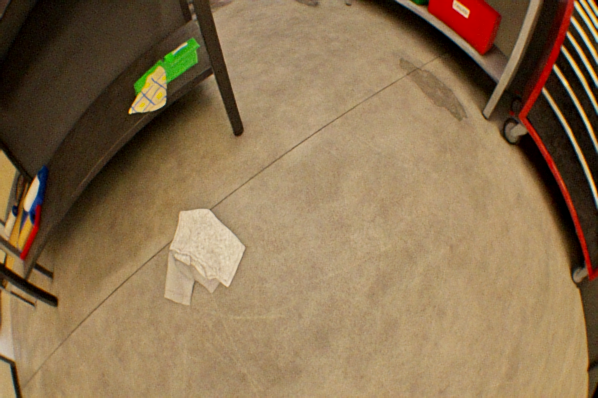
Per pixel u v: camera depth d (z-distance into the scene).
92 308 0.508
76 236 0.642
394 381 0.415
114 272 0.572
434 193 0.622
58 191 0.446
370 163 0.684
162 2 0.653
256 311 0.522
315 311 0.514
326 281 0.544
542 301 0.366
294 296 0.534
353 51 0.972
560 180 0.381
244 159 0.724
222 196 0.670
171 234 0.625
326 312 0.511
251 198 0.660
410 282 0.518
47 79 0.379
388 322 0.483
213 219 0.607
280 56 0.979
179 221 0.634
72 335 0.444
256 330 0.502
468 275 0.497
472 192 0.609
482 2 0.637
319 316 0.508
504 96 0.858
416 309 0.486
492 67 0.652
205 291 0.548
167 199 0.682
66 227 0.668
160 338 0.488
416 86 0.849
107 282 0.555
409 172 0.661
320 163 0.695
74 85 0.534
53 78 0.409
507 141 0.692
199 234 0.583
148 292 0.546
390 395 0.401
